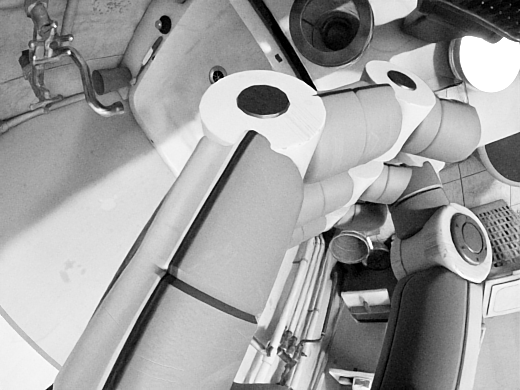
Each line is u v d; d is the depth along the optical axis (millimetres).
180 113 700
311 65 270
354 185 70
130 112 633
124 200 556
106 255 479
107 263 475
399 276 70
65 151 454
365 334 1122
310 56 162
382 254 1391
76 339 361
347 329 1228
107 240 492
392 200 74
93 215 480
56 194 418
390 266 1416
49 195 404
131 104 583
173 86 652
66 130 463
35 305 319
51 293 354
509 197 769
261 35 338
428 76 207
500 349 536
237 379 645
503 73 133
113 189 538
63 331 346
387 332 56
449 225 53
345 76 258
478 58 143
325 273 1241
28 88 322
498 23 61
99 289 441
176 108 693
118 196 545
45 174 404
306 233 93
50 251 378
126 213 551
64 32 270
